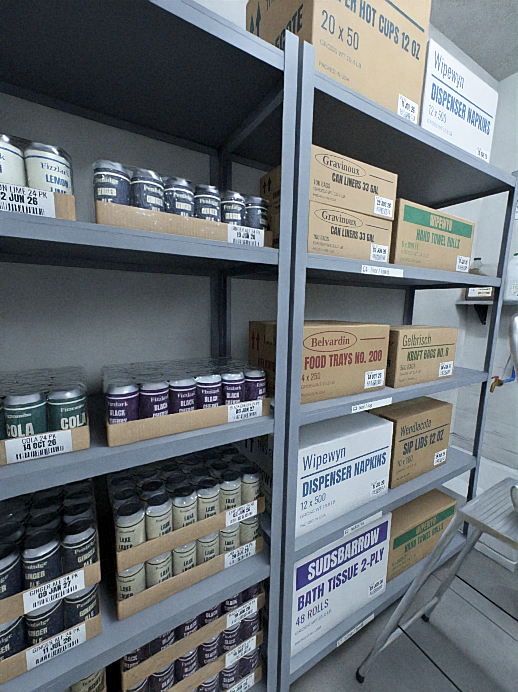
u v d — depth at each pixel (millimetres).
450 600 1351
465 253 1249
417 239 1063
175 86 764
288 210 725
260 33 933
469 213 1990
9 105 791
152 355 1063
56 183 524
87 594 656
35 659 615
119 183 575
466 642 1188
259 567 851
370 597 1205
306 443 961
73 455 591
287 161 705
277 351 766
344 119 883
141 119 904
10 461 553
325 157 803
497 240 1986
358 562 1133
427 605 1159
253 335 1087
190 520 768
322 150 795
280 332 763
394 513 1403
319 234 822
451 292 2014
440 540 825
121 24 601
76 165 879
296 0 784
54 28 615
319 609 1055
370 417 1196
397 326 1275
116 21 595
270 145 1033
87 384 970
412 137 972
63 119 850
